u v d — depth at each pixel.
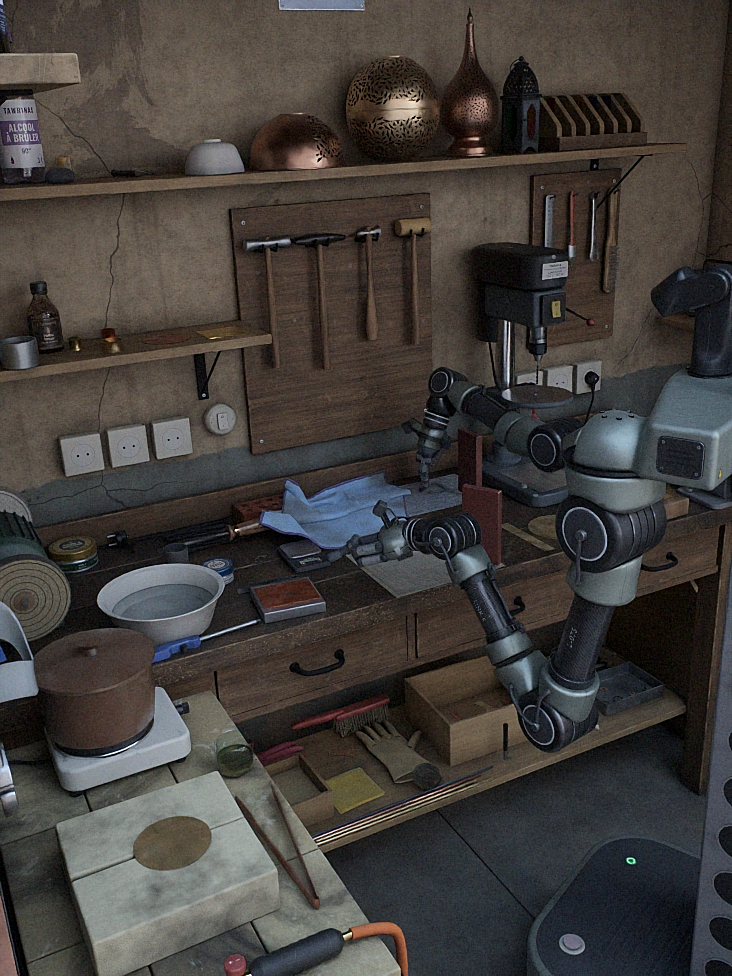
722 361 1.430
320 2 2.054
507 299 2.277
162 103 1.972
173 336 2.030
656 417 1.271
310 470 2.377
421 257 2.330
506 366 2.398
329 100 2.129
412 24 2.163
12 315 1.964
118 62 1.912
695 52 2.537
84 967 1.158
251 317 2.179
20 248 1.933
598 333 2.652
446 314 2.432
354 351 2.325
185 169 1.915
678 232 2.696
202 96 2.004
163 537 2.189
